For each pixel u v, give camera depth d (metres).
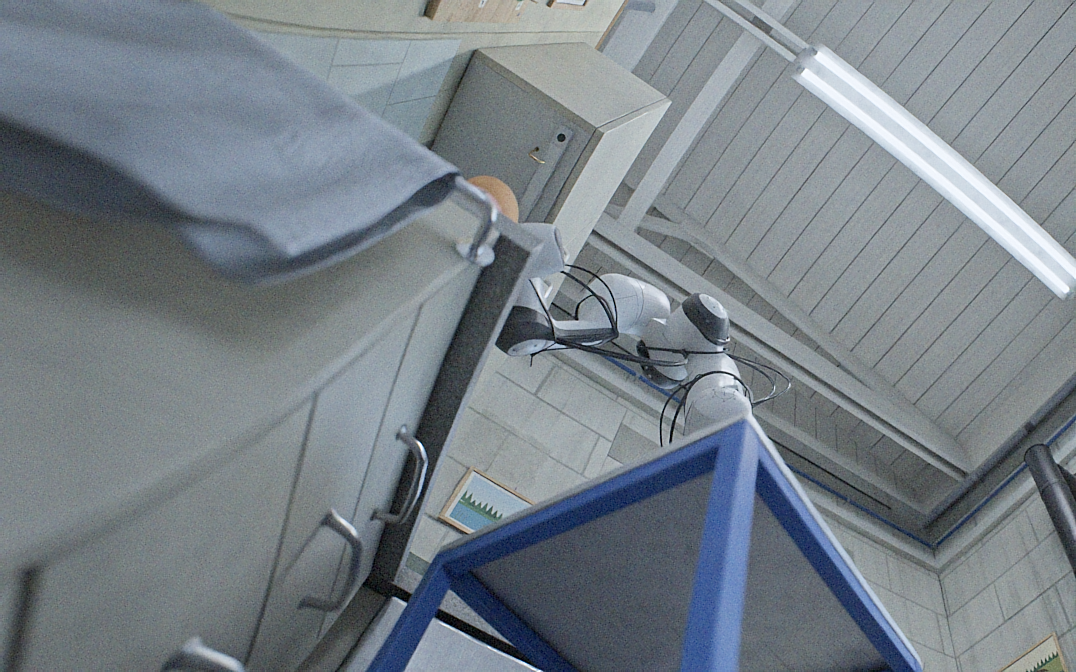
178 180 0.281
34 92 0.270
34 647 0.246
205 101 0.332
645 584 0.702
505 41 1.046
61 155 0.289
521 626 0.730
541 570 0.689
